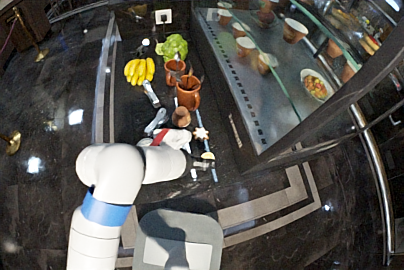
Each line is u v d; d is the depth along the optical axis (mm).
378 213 1181
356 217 1168
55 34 1868
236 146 559
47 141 1230
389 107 322
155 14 734
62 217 1020
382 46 82
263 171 600
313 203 1212
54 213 1020
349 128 507
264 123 472
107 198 177
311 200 1222
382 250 986
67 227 998
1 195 962
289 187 1254
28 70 1556
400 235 962
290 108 504
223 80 550
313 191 1252
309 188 1261
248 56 581
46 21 1697
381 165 1419
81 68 1568
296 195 1232
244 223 1133
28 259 809
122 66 742
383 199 1250
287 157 457
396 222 1046
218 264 767
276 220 1150
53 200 1056
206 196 1190
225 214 1150
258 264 1018
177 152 348
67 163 1182
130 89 691
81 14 2098
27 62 1621
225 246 1064
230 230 1109
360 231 1109
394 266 677
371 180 1335
